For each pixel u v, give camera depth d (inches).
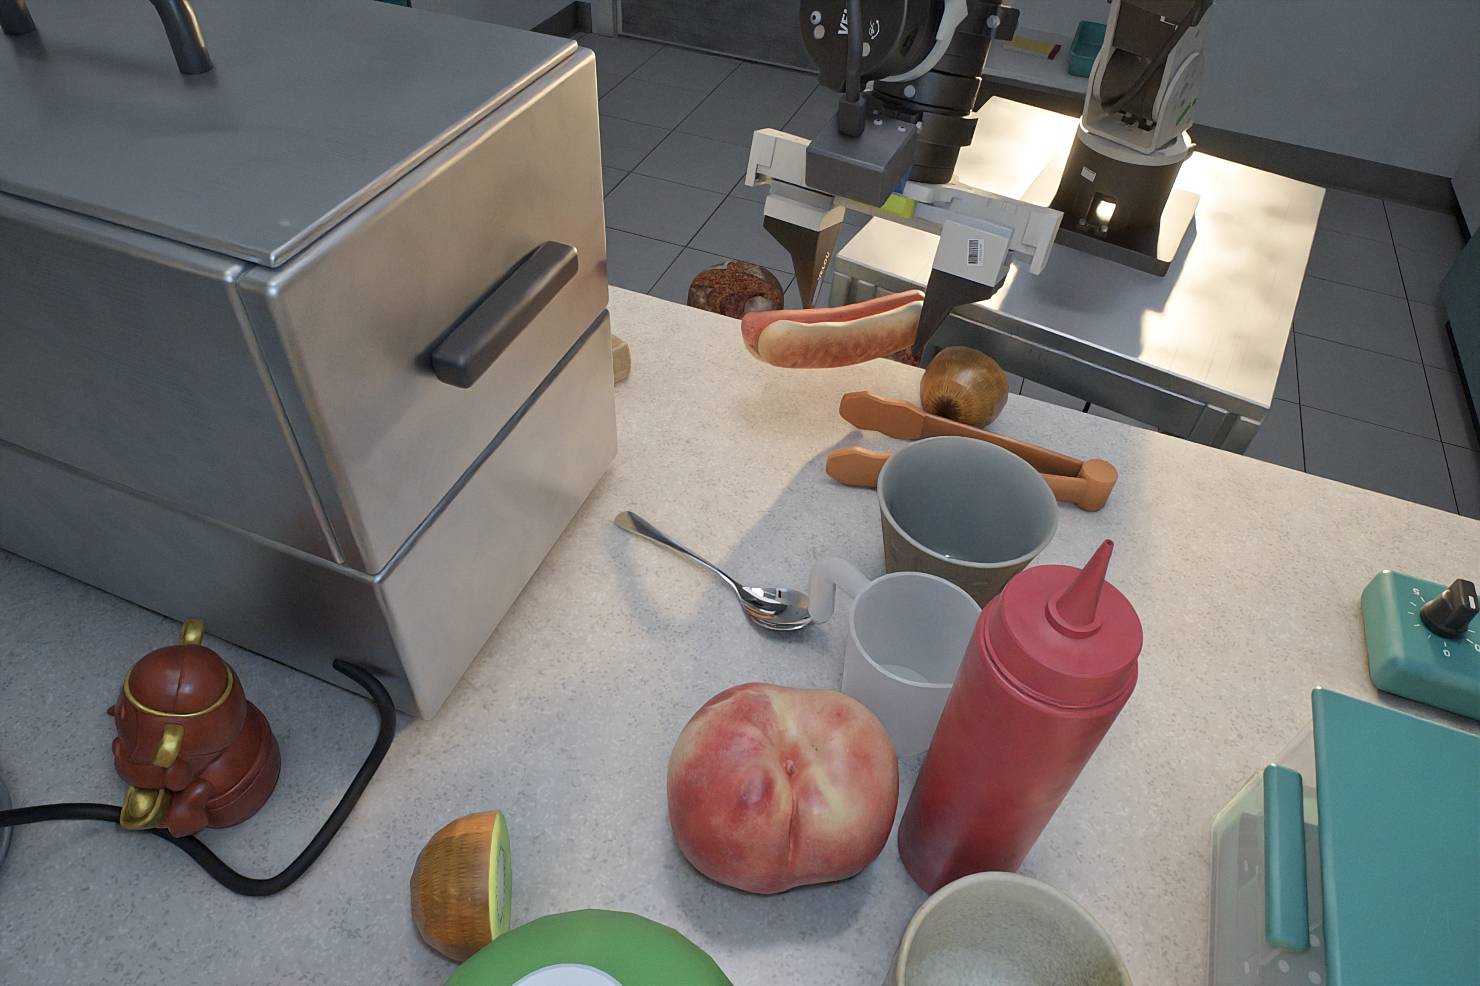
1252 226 33.61
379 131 12.42
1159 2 26.03
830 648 19.11
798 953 14.94
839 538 21.22
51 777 16.28
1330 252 101.89
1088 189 31.31
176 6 12.79
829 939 15.12
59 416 14.00
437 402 13.94
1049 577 11.90
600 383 19.66
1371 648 19.20
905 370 25.65
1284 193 35.59
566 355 17.87
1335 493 23.12
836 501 22.02
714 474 22.44
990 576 17.28
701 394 24.48
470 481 15.61
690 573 20.28
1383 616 19.16
